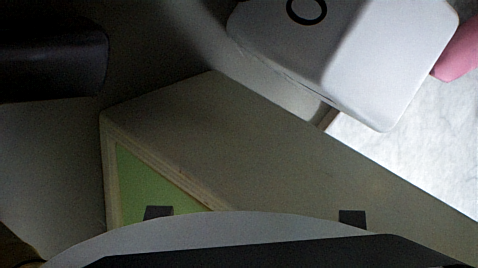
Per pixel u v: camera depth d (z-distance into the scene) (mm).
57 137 492
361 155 476
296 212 441
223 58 537
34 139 484
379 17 493
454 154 693
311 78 491
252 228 144
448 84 655
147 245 141
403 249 141
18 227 500
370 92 513
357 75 502
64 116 489
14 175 485
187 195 472
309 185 457
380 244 141
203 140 482
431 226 437
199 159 470
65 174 505
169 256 115
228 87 521
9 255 451
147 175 491
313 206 445
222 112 502
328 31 489
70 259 146
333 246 134
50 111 482
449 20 527
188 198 472
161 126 490
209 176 460
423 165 677
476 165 716
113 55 491
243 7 518
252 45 513
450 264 140
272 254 125
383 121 530
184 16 508
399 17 502
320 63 487
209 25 521
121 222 528
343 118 606
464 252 425
